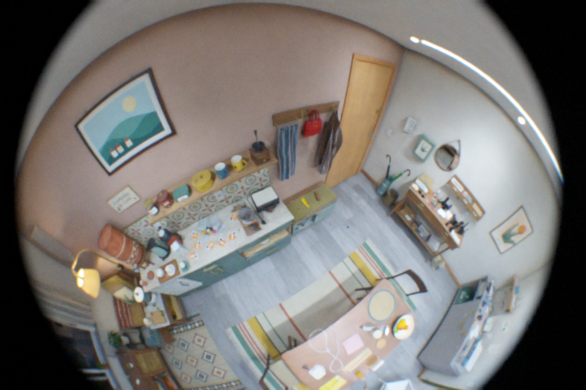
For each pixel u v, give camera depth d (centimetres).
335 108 136.5
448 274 160.8
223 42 54.3
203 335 131.1
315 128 134.6
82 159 36.3
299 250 212.5
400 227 227.8
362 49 95.0
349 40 83.7
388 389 53.8
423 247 200.9
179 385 63.5
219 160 113.0
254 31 56.7
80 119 23.9
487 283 71.3
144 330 88.7
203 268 124.2
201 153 99.3
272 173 160.2
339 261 201.3
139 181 78.9
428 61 92.8
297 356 81.3
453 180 135.3
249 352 124.5
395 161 222.4
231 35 53.1
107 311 68.6
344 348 83.0
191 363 98.1
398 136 196.7
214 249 125.7
